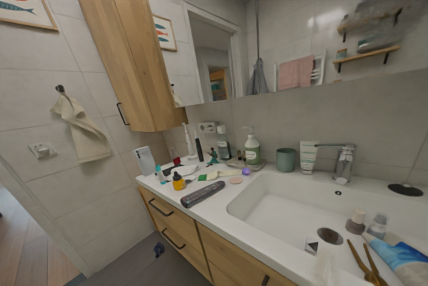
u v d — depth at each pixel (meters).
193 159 0.887
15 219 1.925
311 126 0.543
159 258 1.129
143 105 0.796
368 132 0.452
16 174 0.758
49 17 0.742
